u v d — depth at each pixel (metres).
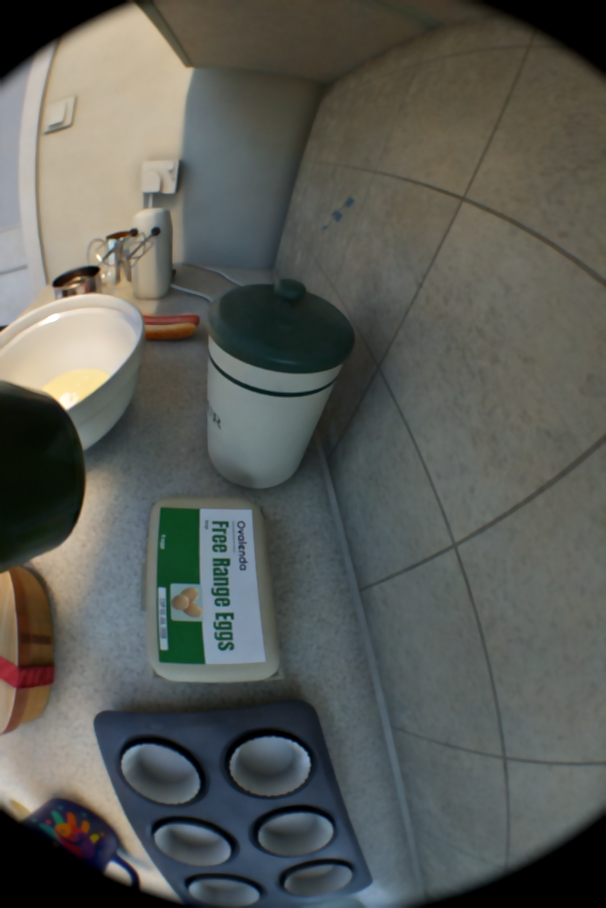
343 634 0.243
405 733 0.160
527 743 0.063
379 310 0.231
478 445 0.141
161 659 0.141
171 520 0.202
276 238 0.657
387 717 0.189
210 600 0.176
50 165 0.272
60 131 0.207
